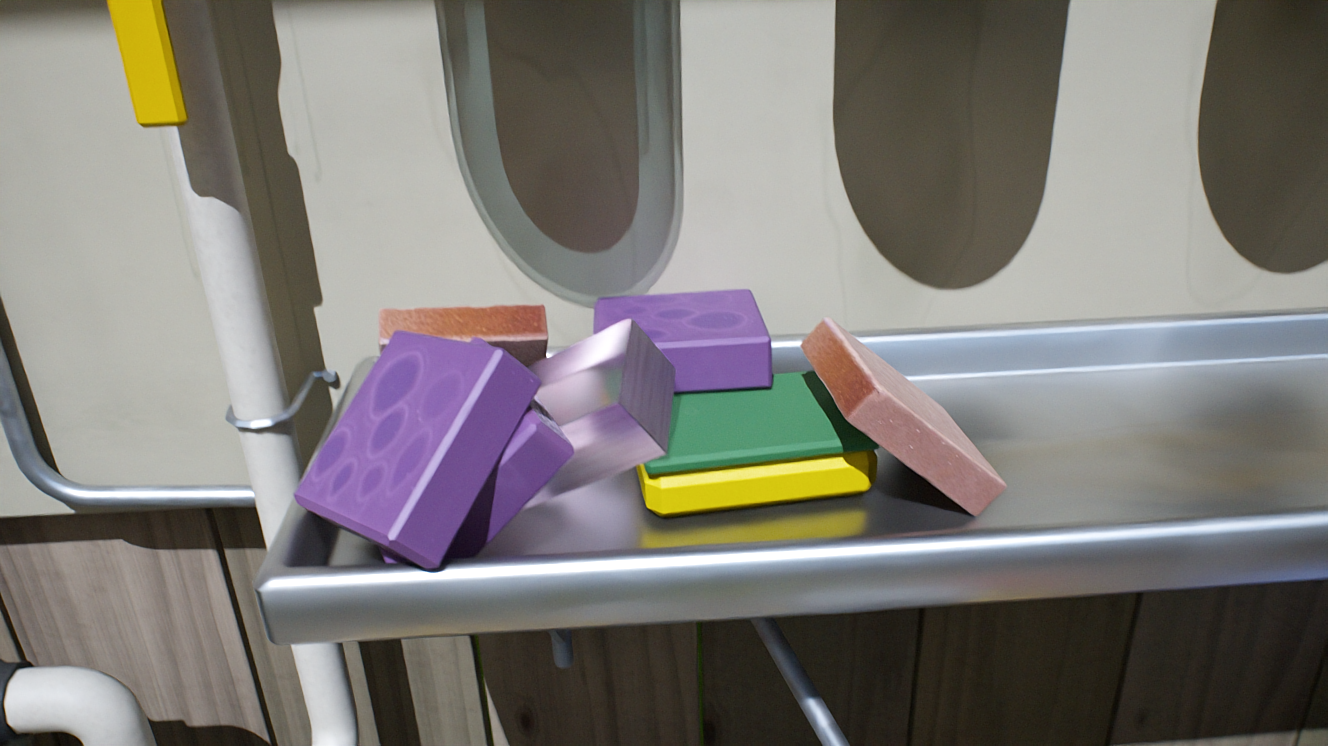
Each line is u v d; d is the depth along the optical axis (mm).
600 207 517
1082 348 550
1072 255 540
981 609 672
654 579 381
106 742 530
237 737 686
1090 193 526
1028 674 698
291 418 516
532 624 388
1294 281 553
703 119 500
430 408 385
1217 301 556
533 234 521
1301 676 713
